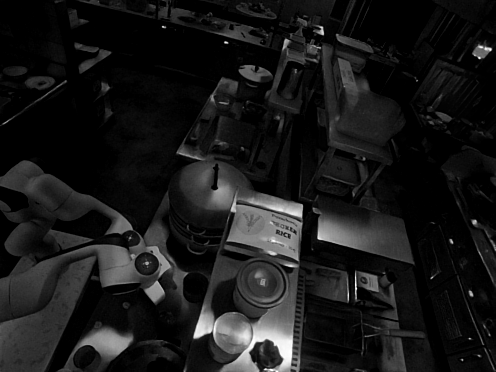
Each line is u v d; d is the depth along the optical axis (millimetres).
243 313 611
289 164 1605
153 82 4115
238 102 2566
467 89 3480
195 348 550
